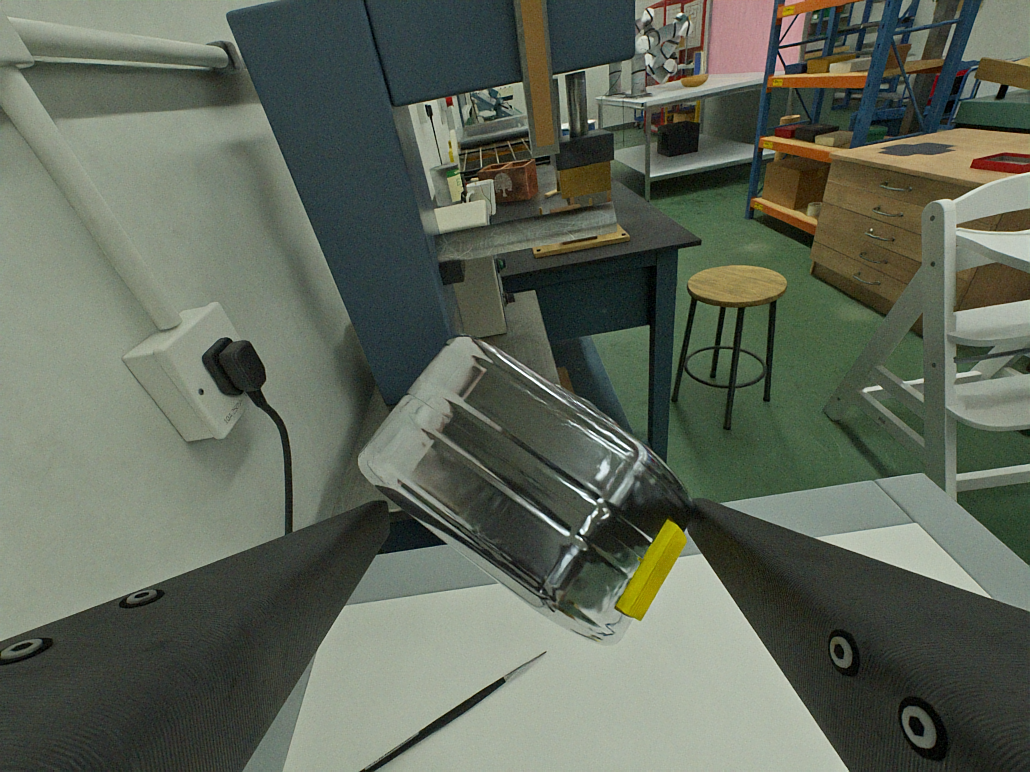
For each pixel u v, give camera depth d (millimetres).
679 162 4344
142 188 361
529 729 297
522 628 352
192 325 344
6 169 263
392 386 657
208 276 422
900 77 5641
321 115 460
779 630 59
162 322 335
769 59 2825
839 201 2168
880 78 2102
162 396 335
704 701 294
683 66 5909
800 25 3609
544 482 70
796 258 2691
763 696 291
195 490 363
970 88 4369
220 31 511
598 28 439
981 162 1608
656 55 4388
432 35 436
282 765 305
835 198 2191
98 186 321
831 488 409
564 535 68
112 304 317
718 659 312
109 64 349
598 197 1312
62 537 259
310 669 355
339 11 414
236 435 423
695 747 275
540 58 435
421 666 342
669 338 1164
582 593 68
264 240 530
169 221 384
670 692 301
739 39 4431
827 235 2287
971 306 1685
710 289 1465
